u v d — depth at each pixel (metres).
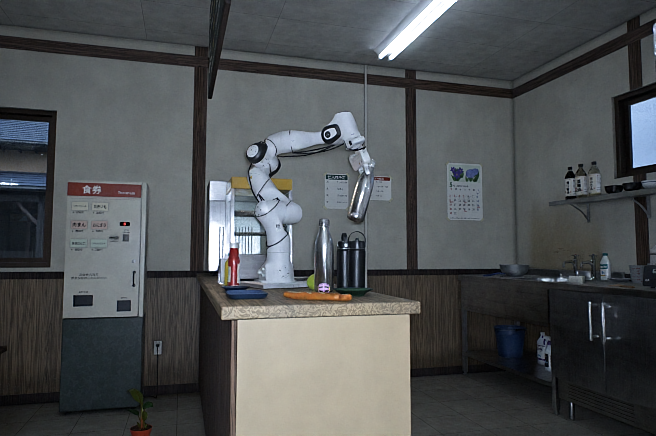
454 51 4.173
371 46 4.077
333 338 1.609
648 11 3.464
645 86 3.498
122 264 3.500
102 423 3.183
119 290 3.483
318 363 1.590
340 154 4.357
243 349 1.530
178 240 3.943
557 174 4.270
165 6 3.424
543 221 4.421
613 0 3.326
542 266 4.421
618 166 3.704
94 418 3.278
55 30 3.800
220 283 2.643
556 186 4.278
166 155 3.962
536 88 4.550
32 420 3.236
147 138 3.931
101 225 3.475
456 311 4.557
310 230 4.238
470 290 4.376
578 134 4.053
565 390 3.296
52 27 3.749
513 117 4.858
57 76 3.786
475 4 3.385
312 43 4.022
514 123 4.842
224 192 3.576
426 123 4.604
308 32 3.822
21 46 3.728
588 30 3.774
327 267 2.076
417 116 4.583
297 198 4.226
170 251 3.921
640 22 3.523
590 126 3.935
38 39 3.763
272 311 1.562
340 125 2.404
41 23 3.684
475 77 4.778
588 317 2.980
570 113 4.142
